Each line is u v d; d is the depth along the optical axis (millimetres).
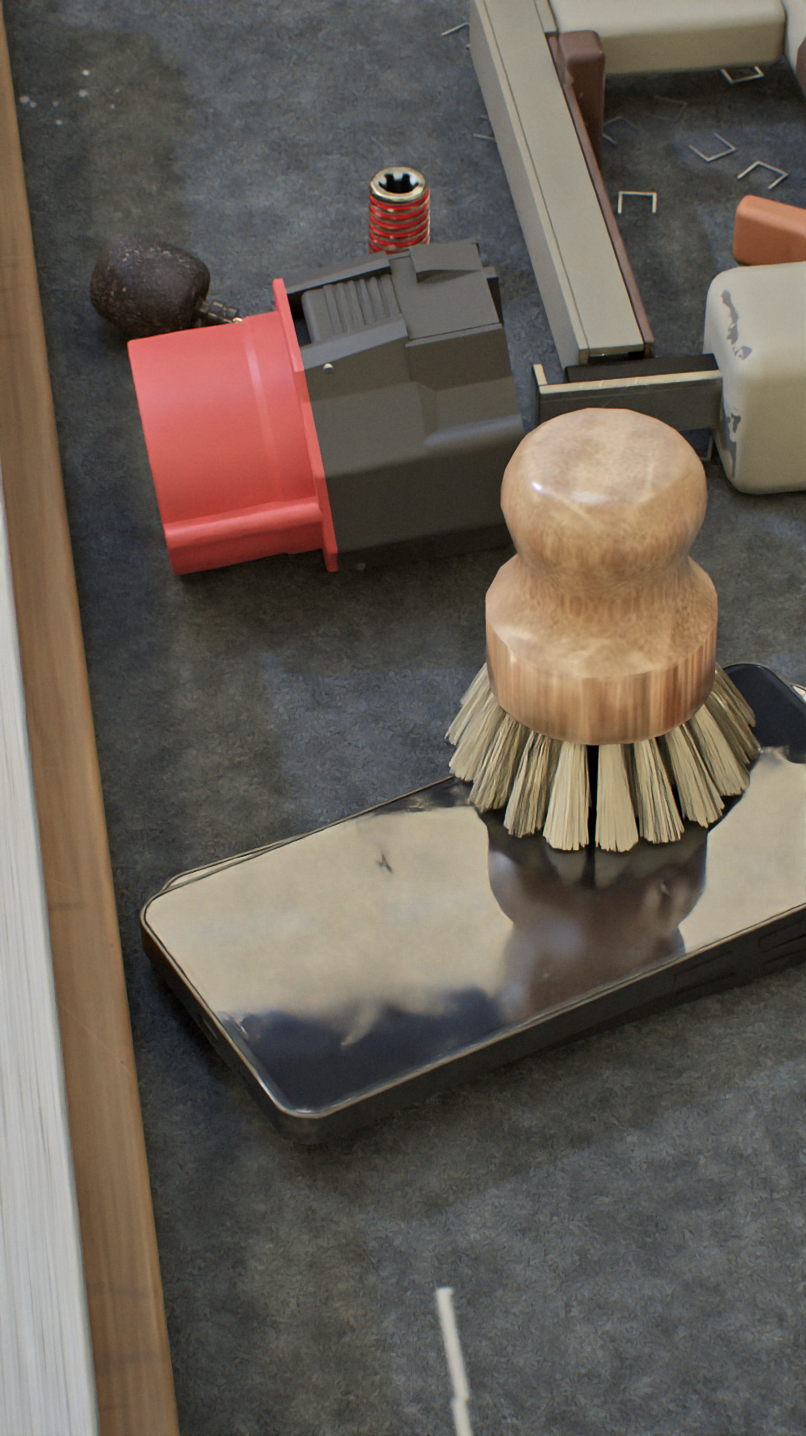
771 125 1055
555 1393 735
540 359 977
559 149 992
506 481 796
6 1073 712
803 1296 753
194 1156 779
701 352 979
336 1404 733
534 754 818
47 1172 695
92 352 979
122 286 965
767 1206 769
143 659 892
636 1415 731
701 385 923
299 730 874
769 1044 802
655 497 782
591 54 1010
